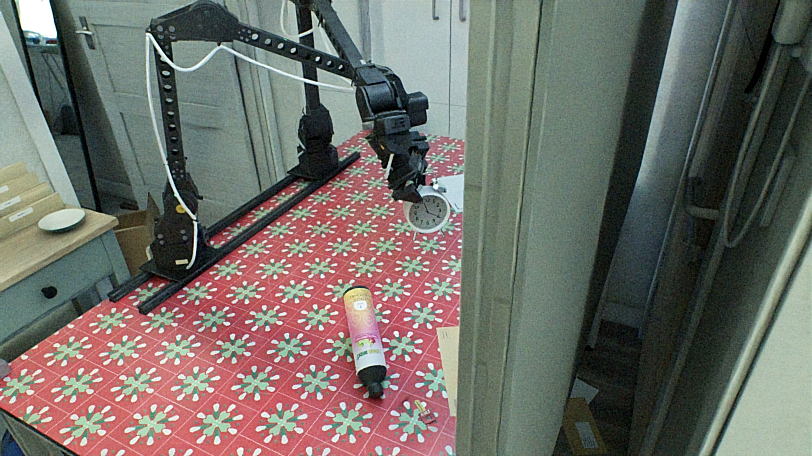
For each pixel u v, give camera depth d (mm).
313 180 1650
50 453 1083
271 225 1425
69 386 963
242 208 1469
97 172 3261
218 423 882
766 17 931
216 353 1021
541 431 553
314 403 911
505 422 332
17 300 1221
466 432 355
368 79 1085
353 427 866
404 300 1138
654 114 1714
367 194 1558
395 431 857
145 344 1049
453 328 1055
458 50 1897
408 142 1052
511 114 231
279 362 995
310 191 1569
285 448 837
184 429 874
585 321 824
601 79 364
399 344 1025
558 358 543
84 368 999
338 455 823
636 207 1893
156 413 904
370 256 1284
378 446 834
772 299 498
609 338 2080
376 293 1162
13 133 1436
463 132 2050
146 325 1097
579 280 562
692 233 1227
